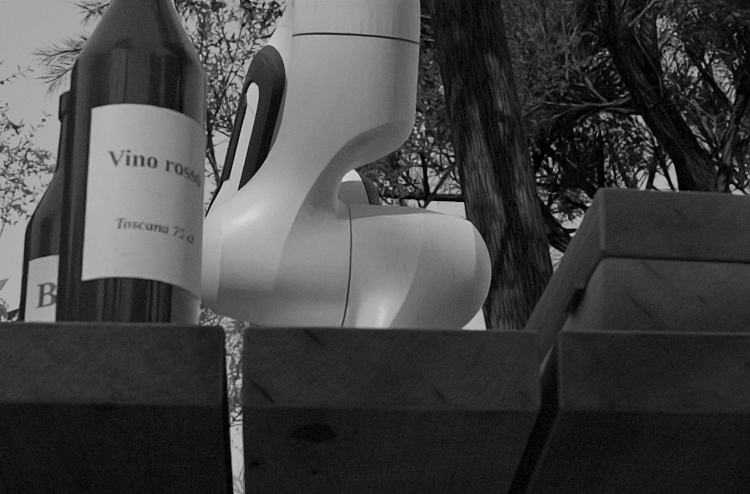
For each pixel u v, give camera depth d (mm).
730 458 1009
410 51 1754
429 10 12014
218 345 941
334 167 1725
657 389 945
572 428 963
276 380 937
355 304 1732
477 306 1767
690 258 1019
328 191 1728
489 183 11310
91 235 1052
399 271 1727
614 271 1009
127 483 1045
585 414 944
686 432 970
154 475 1032
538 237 11259
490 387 942
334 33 1735
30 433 967
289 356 942
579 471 1028
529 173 11368
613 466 1020
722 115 22860
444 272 1738
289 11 1994
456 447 990
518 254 11199
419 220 1755
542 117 18937
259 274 1715
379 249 1730
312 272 1719
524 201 11279
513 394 941
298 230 1718
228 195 2066
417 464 1016
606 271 1009
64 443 981
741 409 944
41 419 947
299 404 934
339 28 1728
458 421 953
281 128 1764
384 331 950
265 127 2007
